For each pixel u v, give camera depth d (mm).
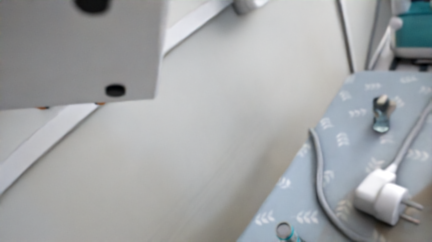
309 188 280
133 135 305
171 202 363
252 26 412
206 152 392
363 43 773
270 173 526
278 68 480
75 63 53
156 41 51
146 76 66
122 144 298
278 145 528
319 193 262
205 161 394
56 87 62
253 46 422
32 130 230
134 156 311
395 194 192
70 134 256
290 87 519
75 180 267
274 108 494
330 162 293
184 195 377
